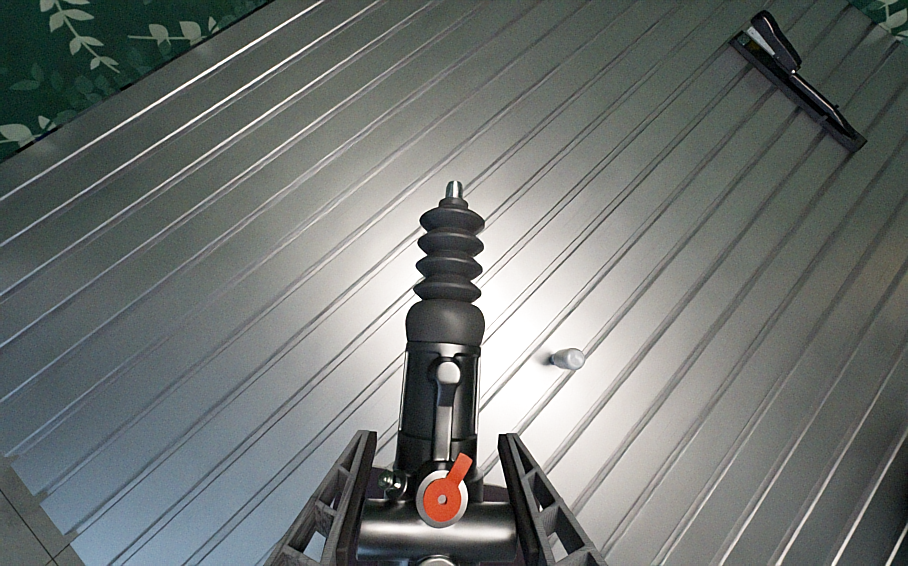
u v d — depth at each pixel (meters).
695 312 0.439
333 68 0.474
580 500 0.386
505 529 0.069
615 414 0.401
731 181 0.490
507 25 0.523
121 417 0.356
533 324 0.417
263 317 0.391
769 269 0.462
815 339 0.445
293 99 0.462
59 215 0.405
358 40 0.487
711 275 0.453
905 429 0.430
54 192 0.402
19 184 0.400
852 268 0.474
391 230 0.428
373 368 0.389
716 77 0.529
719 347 0.431
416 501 0.068
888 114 0.543
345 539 0.062
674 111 0.508
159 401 0.373
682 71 0.526
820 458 0.411
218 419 0.363
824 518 0.396
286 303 0.396
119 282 0.386
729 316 0.442
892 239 0.491
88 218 0.398
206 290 0.392
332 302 0.402
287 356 0.384
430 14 0.508
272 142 0.440
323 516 0.067
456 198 0.098
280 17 0.484
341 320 0.398
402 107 0.482
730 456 0.406
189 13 0.433
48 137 0.416
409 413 0.084
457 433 0.081
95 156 0.415
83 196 0.408
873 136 0.531
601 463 0.388
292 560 0.058
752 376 0.426
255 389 0.373
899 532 0.403
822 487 0.404
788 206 0.488
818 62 0.555
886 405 0.433
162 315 0.382
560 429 0.392
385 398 0.383
